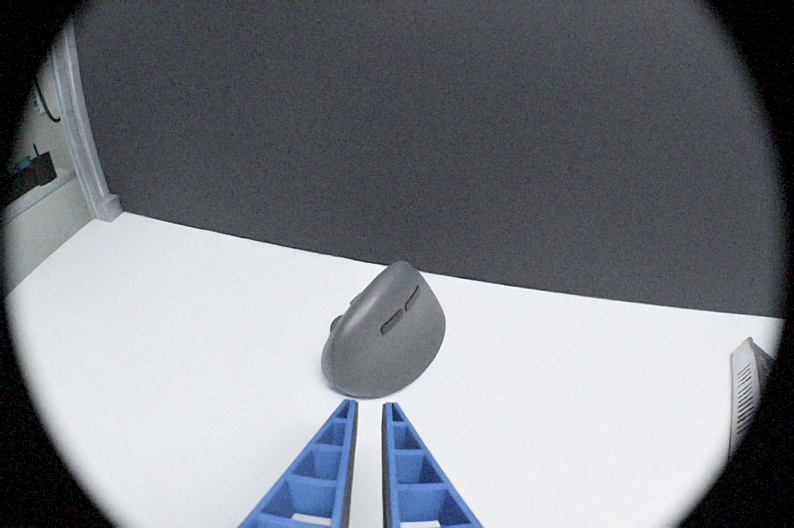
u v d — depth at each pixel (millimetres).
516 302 260
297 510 53
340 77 197
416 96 197
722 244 187
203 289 242
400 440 83
